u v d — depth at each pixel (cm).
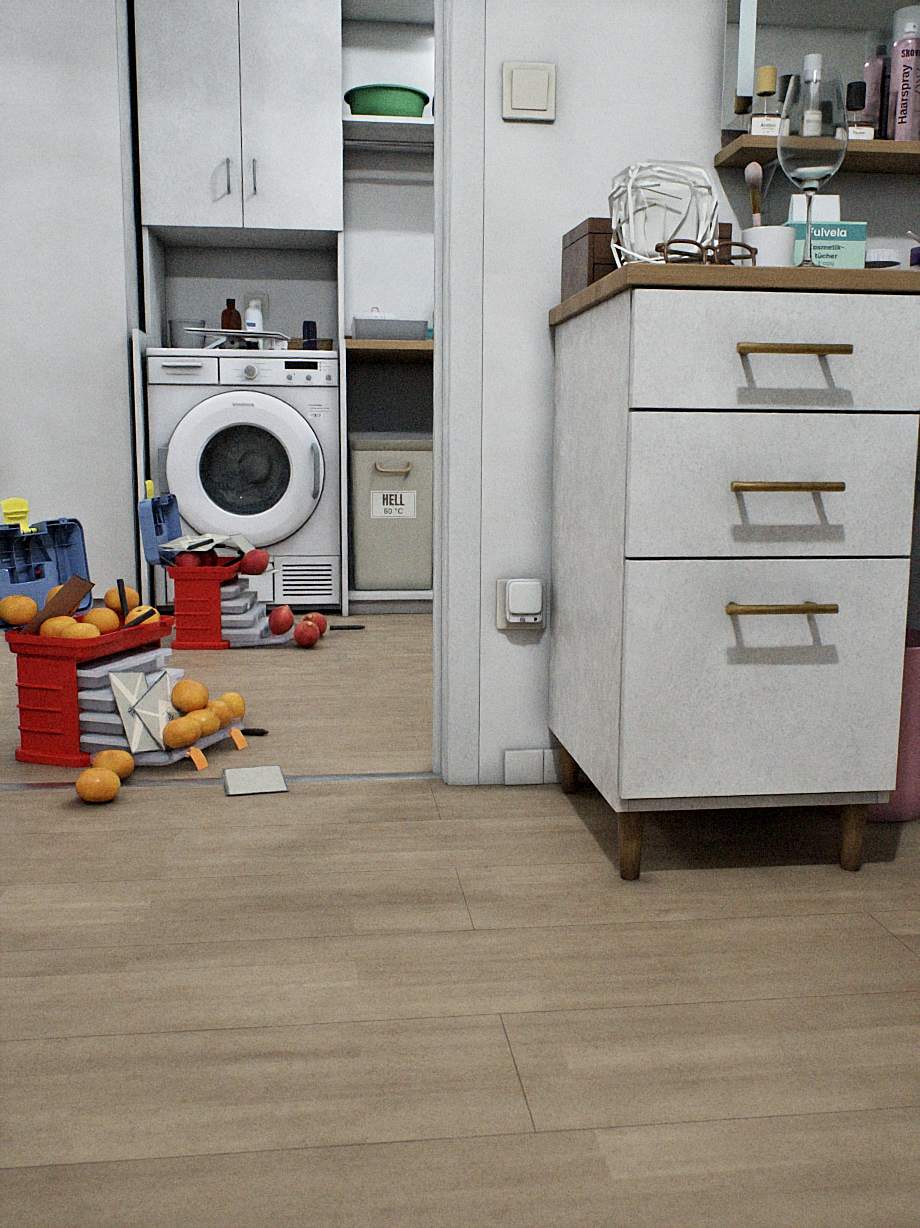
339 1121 91.7
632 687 134.9
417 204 407.1
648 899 137.1
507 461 176.0
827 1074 99.0
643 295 128.1
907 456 134.7
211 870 145.5
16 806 170.7
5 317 340.3
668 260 133.4
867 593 136.7
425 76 400.9
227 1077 98.0
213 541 309.9
